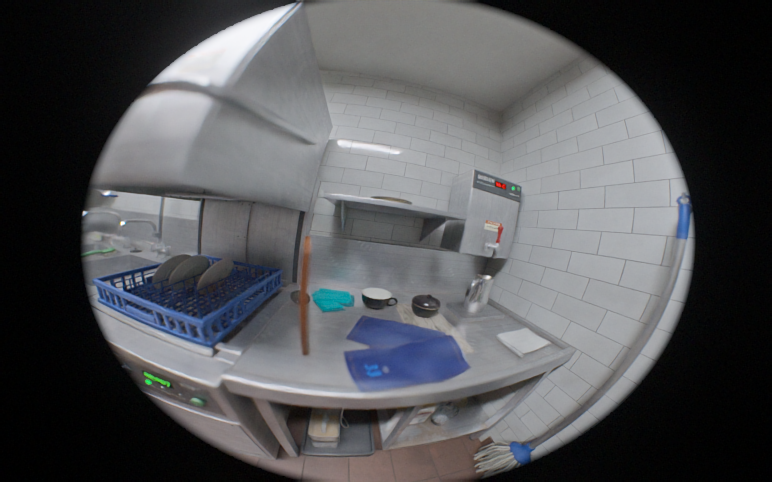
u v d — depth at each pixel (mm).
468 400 630
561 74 385
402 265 905
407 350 391
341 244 846
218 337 284
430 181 896
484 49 421
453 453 383
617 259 319
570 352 342
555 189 576
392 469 306
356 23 354
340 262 857
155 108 100
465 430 432
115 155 96
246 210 697
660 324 157
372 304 647
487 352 417
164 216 646
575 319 404
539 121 602
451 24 321
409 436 414
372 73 725
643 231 248
